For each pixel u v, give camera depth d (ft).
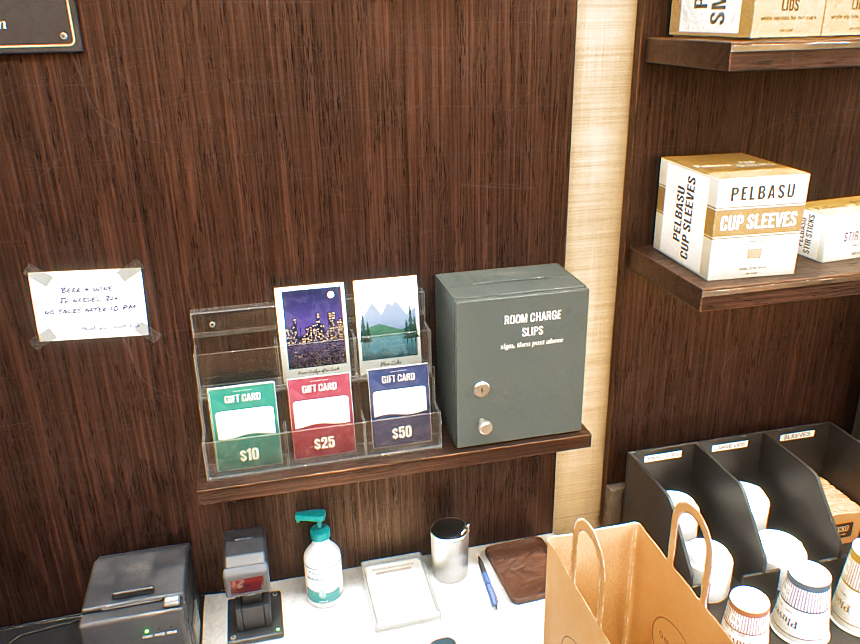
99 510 4.099
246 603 4.103
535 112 3.888
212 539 4.326
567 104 3.913
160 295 3.767
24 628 4.199
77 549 4.150
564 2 3.727
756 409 4.905
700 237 3.726
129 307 3.747
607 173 4.153
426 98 3.733
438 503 4.608
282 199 3.742
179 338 3.867
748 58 3.237
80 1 3.245
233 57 3.463
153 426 4.002
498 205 4.020
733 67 3.235
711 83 4.032
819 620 3.905
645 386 4.631
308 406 3.850
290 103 3.592
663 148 4.100
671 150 4.115
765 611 3.785
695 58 3.456
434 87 3.724
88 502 4.067
